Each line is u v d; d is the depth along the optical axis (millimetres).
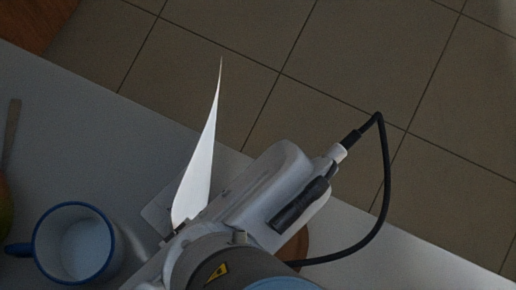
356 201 1850
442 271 908
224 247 468
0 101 950
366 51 1918
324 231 918
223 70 1911
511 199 1848
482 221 1838
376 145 1874
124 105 948
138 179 931
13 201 927
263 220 533
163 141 939
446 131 1879
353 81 1904
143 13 1940
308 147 1875
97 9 1943
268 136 1880
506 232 1833
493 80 1902
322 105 1893
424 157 1868
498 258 1822
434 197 1850
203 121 1888
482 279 906
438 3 1940
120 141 940
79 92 951
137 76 1910
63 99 950
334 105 1893
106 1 1947
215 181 930
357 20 1933
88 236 913
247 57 1917
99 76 1911
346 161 1868
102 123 944
